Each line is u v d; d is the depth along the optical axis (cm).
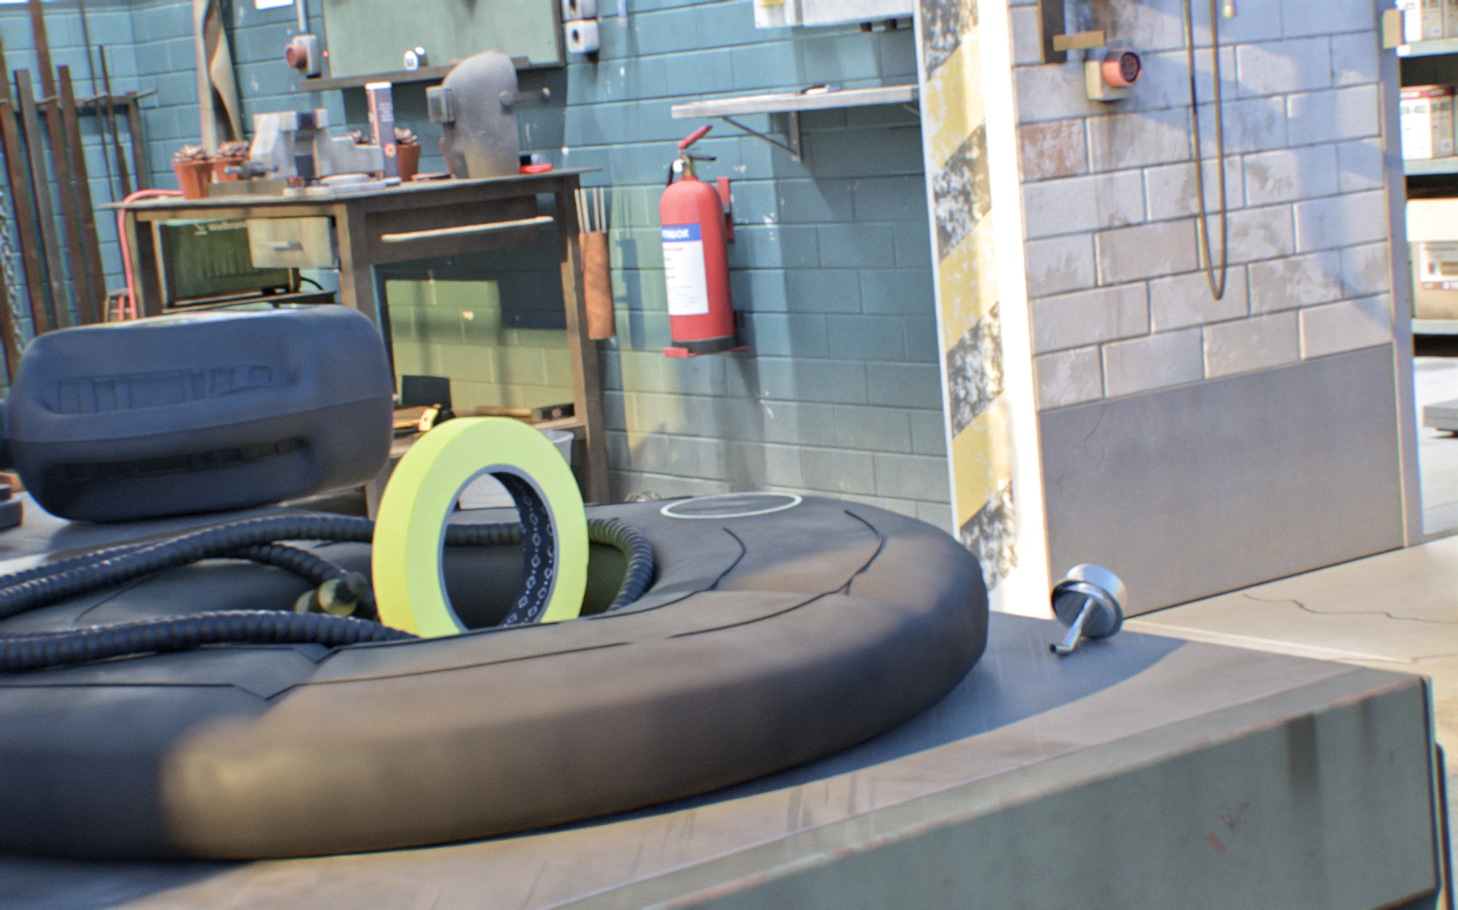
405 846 98.5
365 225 625.8
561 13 669.5
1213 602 504.5
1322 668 113.5
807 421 615.1
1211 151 503.6
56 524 191.3
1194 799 103.4
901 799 98.7
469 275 722.5
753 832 96.1
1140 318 495.0
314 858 98.1
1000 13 472.8
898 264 581.6
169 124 850.4
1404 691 110.4
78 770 96.8
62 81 842.4
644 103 647.4
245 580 126.4
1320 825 107.7
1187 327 502.6
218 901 93.8
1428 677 111.3
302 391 186.5
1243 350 511.6
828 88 591.8
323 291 757.9
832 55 589.2
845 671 102.5
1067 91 481.1
